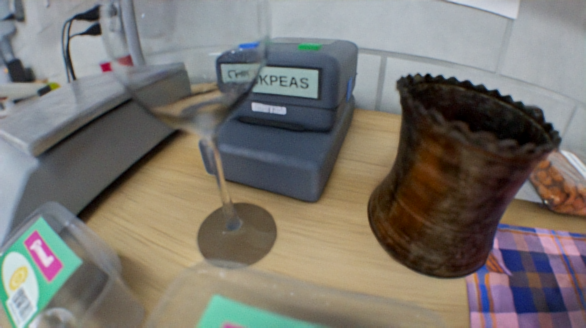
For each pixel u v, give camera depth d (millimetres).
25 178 123
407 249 155
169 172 257
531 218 180
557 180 174
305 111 207
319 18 334
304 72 185
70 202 169
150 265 158
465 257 136
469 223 125
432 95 177
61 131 147
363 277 155
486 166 99
